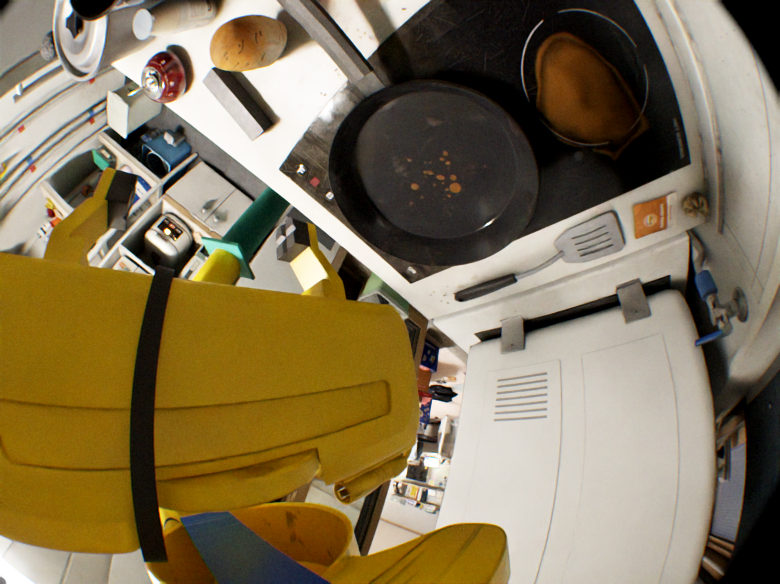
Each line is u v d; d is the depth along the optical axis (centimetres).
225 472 5.6
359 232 36.0
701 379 16.2
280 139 32.7
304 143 31.9
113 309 5.2
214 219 136.7
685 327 21.5
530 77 17.9
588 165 22.0
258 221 73.6
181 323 6.6
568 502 23.5
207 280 60.1
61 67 19.2
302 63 23.5
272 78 25.6
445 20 16.3
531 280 39.2
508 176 27.0
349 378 10.3
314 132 30.3
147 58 22.9
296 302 10.0
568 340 39.1
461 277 44.0
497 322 53.8
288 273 142.7
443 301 50.6
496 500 31.8
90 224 6.0
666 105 11.6
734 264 12.3
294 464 6.3
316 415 8.9
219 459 5.9
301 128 30.7
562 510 23.3
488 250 32.4
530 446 33.7
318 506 9.1
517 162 25.1
